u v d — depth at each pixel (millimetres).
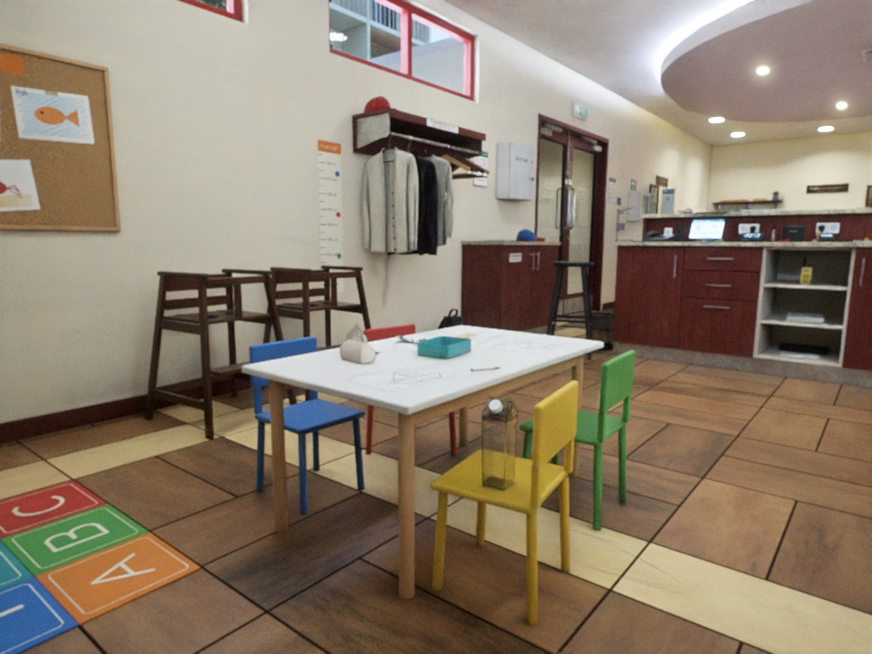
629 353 1850
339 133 3808
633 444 2522
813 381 3704
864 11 4170
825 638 1286
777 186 10429
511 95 5386
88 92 2618
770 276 4030
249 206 3337
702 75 5767
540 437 1250
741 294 3909
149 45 2815
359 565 1566
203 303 2556
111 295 2794
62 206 2582
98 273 2738
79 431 2657
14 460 2302
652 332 4319
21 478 2128
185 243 3059
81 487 2040
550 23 4946
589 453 2411
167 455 2364
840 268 4017
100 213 2708
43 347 2590
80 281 2681
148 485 2073
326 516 1845
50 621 1321
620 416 2931
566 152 6542
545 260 5365
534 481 1276
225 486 2067
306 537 1713
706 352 4132
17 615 1342
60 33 2520
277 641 1267
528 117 5665
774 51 5041
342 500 1961
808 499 1987
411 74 4363
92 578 1490
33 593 1426
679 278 4151
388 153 3814
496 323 4875
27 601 1394
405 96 4266
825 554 1635
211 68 3074
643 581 1499
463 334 2255
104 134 2687
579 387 2107
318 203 3730
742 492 2040
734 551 1648
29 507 1885
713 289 4016
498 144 5261
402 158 3694
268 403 3141
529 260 5129
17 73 2404
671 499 1981
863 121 8806
